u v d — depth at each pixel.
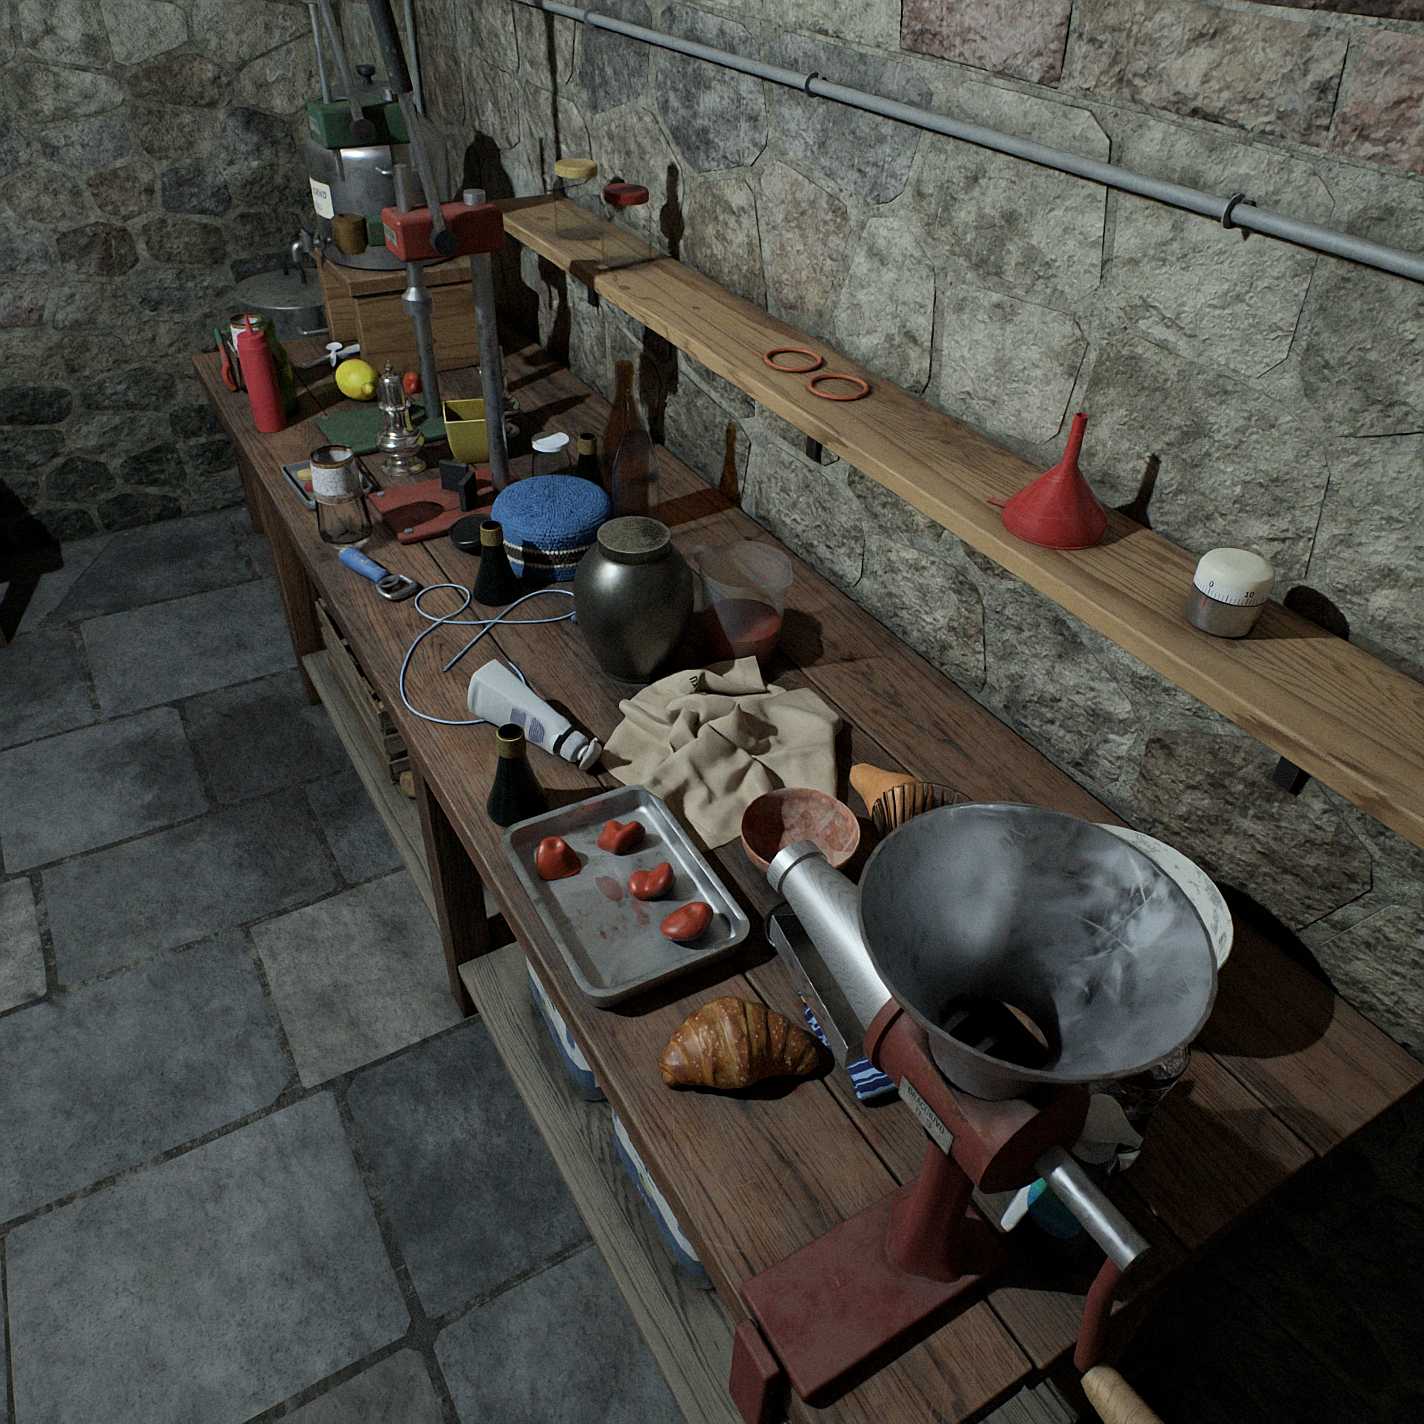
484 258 1.569
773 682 1.443
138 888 2.235
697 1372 1.429
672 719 1.344
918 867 0.688
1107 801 1.290
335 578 1.602
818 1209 0.888
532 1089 1.742
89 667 2.806
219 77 2.833
